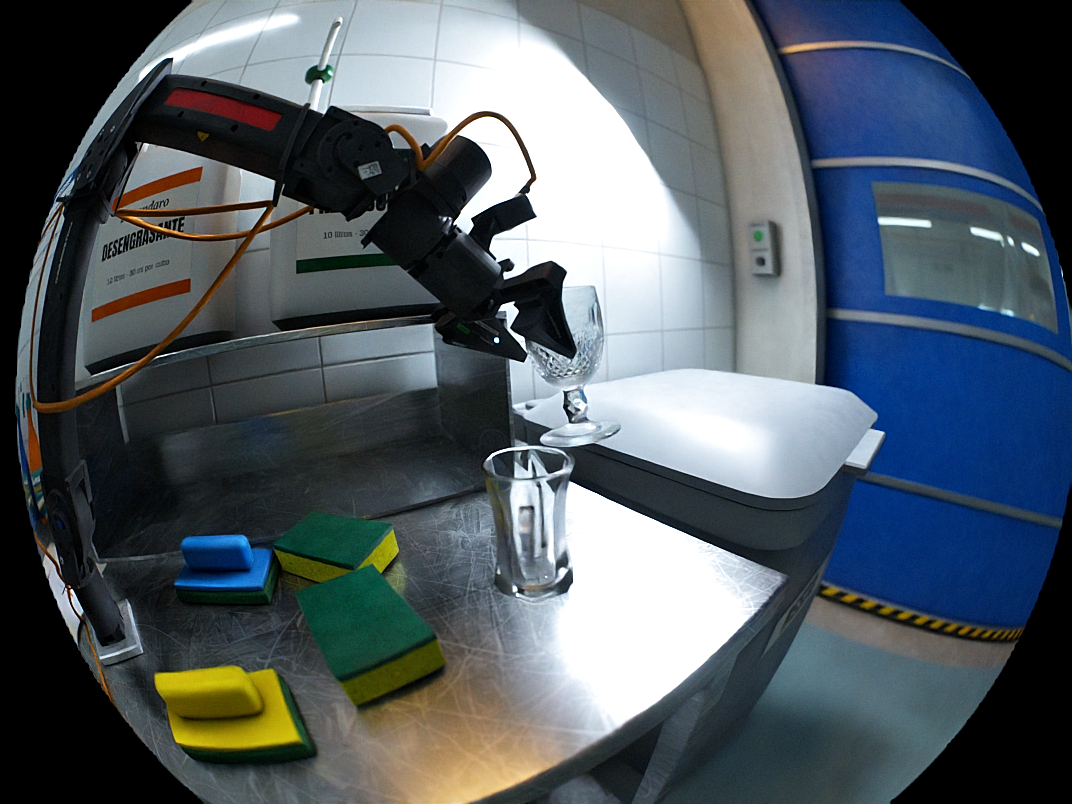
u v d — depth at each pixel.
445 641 0.236
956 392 0.721
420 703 0.178
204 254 0.292
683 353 1.094
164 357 0.255
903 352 0.885
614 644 0.230
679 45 0.975
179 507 0.366
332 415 0.593
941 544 0.755
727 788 0.523
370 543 0.302
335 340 0.594
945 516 0.755
